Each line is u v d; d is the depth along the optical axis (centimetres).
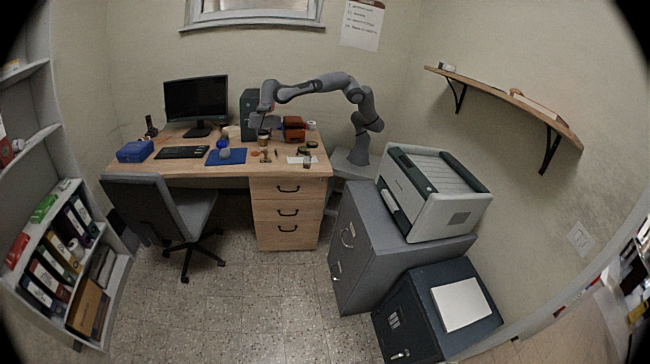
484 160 84.5
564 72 32.3
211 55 111.5
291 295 125.1
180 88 104.3
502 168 73.7
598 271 23.4
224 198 186.5
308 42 120.9
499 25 54.4
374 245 76.9
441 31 95.5
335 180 204.4
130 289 95.1
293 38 117.2
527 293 54.2
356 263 92.8
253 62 122.9
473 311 65.7
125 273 99.1
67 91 48.8
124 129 121.9
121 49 80.0
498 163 75.9
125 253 105.1
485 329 59.8
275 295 123.2
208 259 133.6
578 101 30.3
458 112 98.7
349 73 140.7
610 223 21.4
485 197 70.4
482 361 87.0
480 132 85.1
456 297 71.6
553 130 40.6
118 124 116.4
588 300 100.9
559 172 44.3
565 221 41.5
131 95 107.3
